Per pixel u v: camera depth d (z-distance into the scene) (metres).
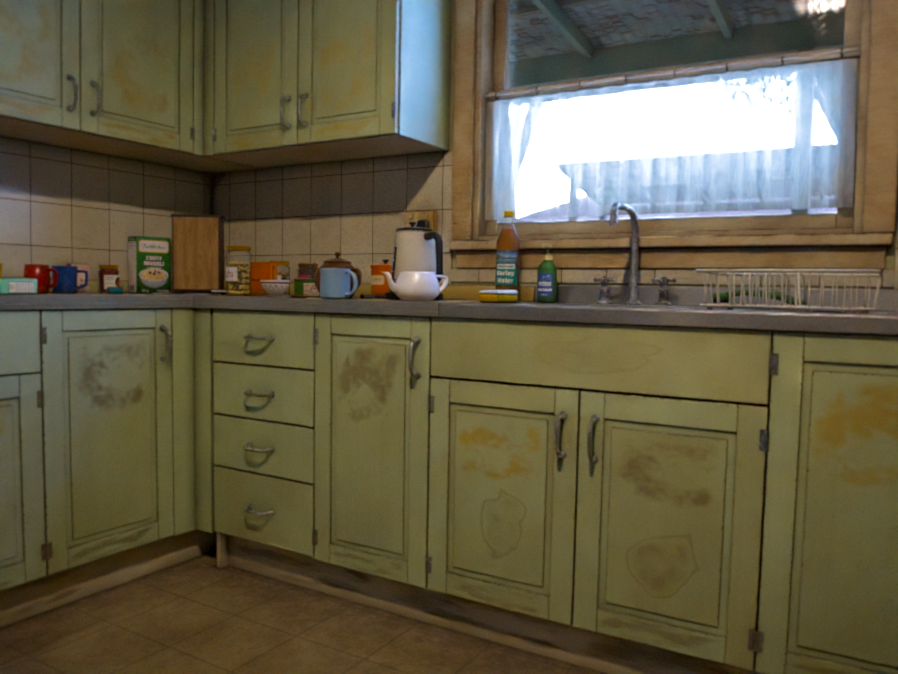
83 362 2.106
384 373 2.054
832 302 1.856
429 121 2.486
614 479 1.731
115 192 2.818
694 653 1.653
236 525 2.381
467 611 2.015
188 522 2.455
